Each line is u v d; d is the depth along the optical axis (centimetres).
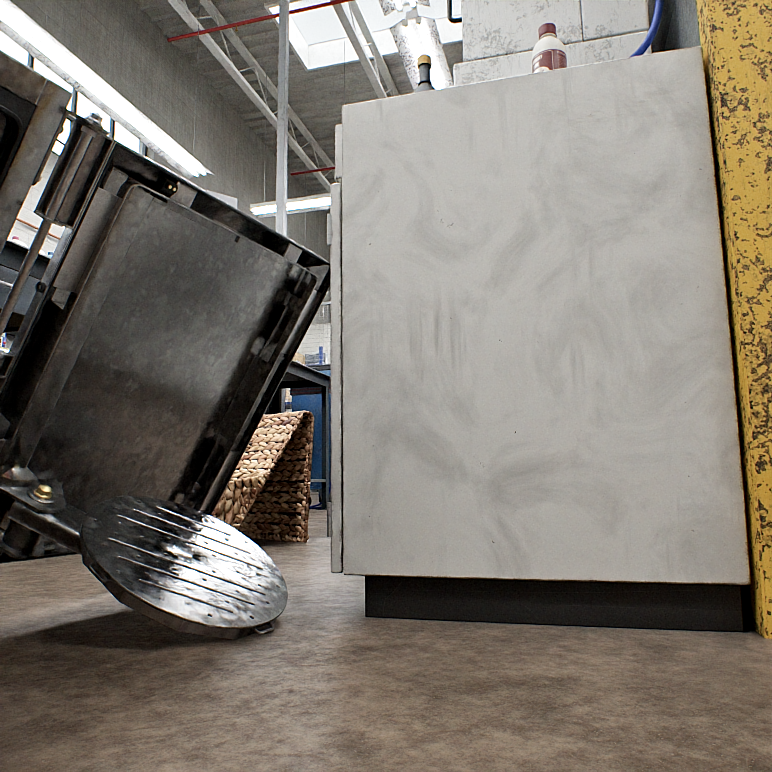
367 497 94.5
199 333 104.6
